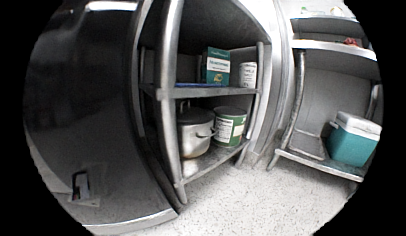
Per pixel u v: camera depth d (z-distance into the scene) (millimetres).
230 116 385
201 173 286
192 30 332
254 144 542
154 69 146
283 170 469
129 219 76
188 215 238
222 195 364
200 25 290
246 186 409
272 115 447
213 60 388
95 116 59
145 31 298
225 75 435
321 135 500
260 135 508
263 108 486
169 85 156
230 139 412
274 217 159
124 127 80
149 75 616
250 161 560
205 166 306
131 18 54
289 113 781
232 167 585
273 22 319
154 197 118
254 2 334
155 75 147
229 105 670
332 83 397
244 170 545
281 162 555
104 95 62
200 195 366
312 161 271
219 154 376
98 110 60
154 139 450
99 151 62
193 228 167
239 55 545
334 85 383
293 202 199
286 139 419
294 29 496
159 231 124
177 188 236
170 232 131
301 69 323
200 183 452
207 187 423
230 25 273
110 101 67
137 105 612
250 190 374
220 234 132
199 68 766
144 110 579
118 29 51
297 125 714
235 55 567
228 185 432
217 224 189
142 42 409
